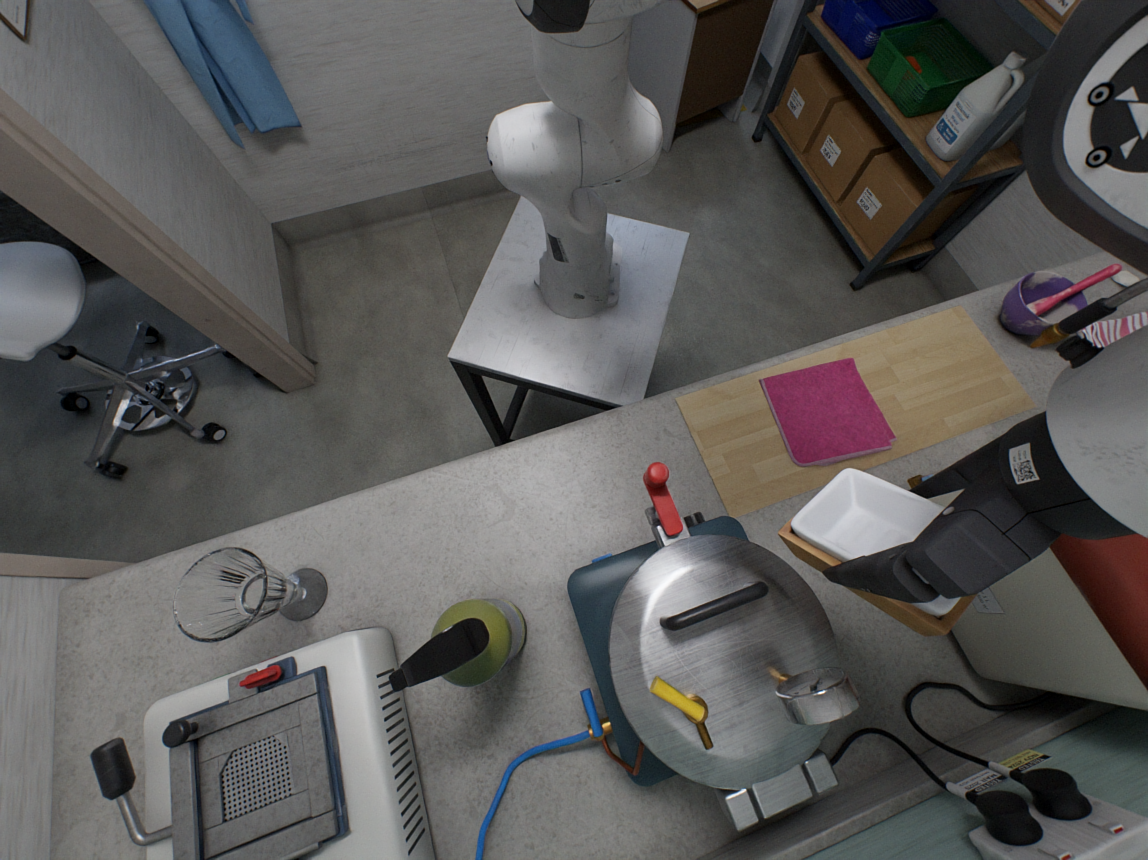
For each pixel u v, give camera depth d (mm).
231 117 1460
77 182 914
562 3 328
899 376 777
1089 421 170
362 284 1894
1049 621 490
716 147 2190
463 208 2039
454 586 654
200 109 1418
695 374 1768
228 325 1338
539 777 577
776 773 402
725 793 402
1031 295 810
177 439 1652
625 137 599
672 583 447
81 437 1650
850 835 512
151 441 1648
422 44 1461
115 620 633
